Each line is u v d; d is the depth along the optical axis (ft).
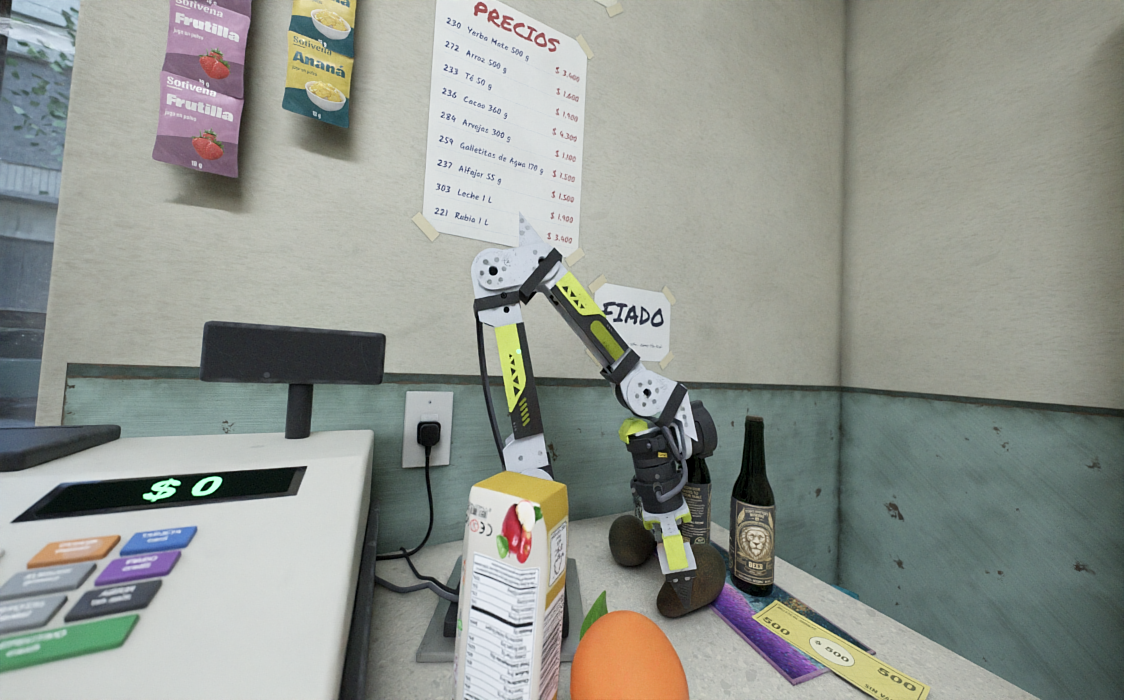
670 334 2.778
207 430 1.573
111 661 0.575
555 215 2.346
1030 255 2.741
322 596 0.733
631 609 1.547
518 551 0.845
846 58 3.989
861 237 3.755
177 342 1.536
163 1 1.533
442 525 2.005
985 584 2.843
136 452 1.081
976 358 2.962
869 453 3.579
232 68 1.534
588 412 2.437
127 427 1.464
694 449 1.592
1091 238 2.503
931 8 3.356
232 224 1.623
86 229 1.424
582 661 0.953
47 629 0.597
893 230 3.514
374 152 1.883
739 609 1.572
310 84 1.655
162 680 0.566
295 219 1.728
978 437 2.924
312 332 1.340
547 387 2.304
